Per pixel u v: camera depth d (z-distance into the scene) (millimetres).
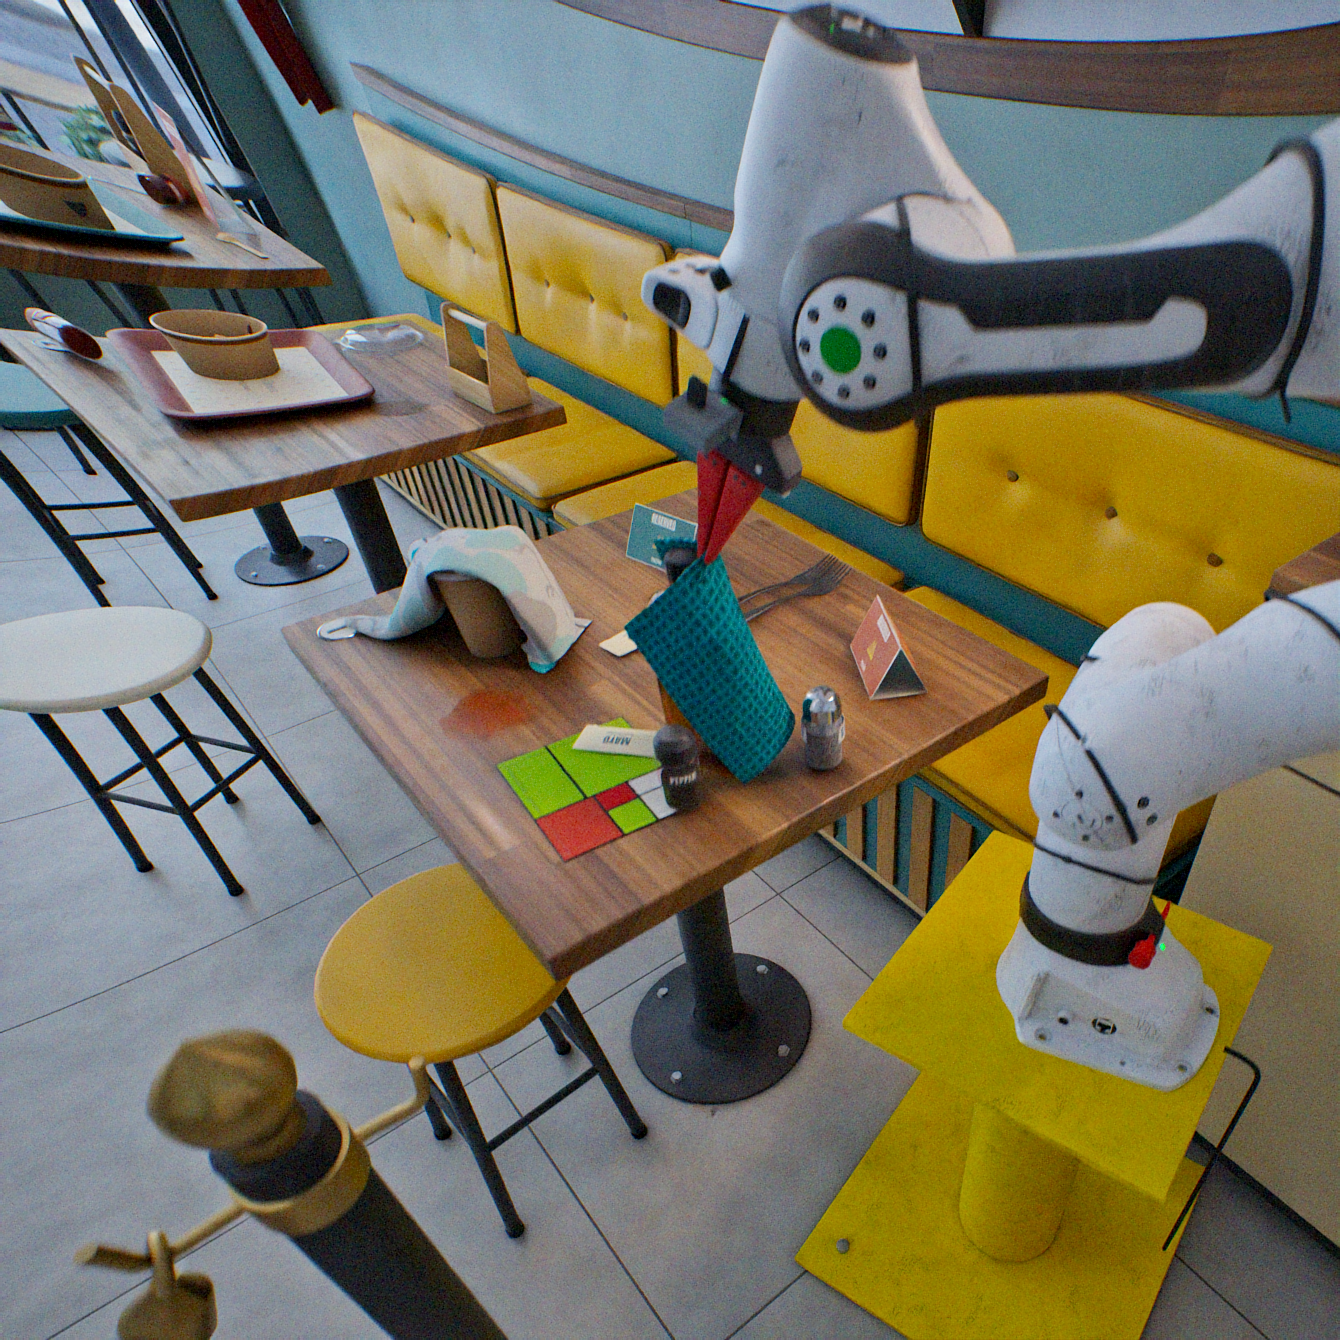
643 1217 1353
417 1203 1369
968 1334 1226
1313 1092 1118
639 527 1206
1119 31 1205
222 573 2728
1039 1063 892
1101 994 852
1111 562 1410
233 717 1746
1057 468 1416
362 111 2760
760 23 1612
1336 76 1067
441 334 2857
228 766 2095
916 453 1631
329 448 1491
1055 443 1396
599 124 2072
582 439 2263
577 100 2096
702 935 1368
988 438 1483
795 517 1957
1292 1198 1240
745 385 607
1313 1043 1081
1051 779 648
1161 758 625
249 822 1962
